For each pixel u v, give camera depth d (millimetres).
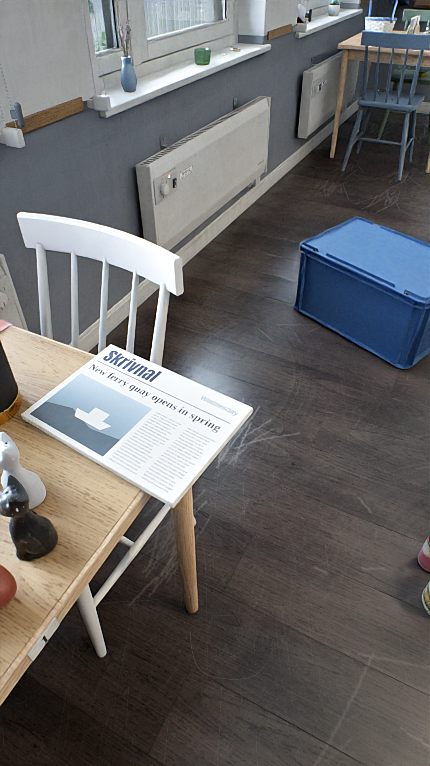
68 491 646
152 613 1251
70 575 562
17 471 590
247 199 3007
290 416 1751
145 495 651
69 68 1502
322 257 1980
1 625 521
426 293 1750
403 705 1092
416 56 3078
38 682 1135
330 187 3286
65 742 1047
